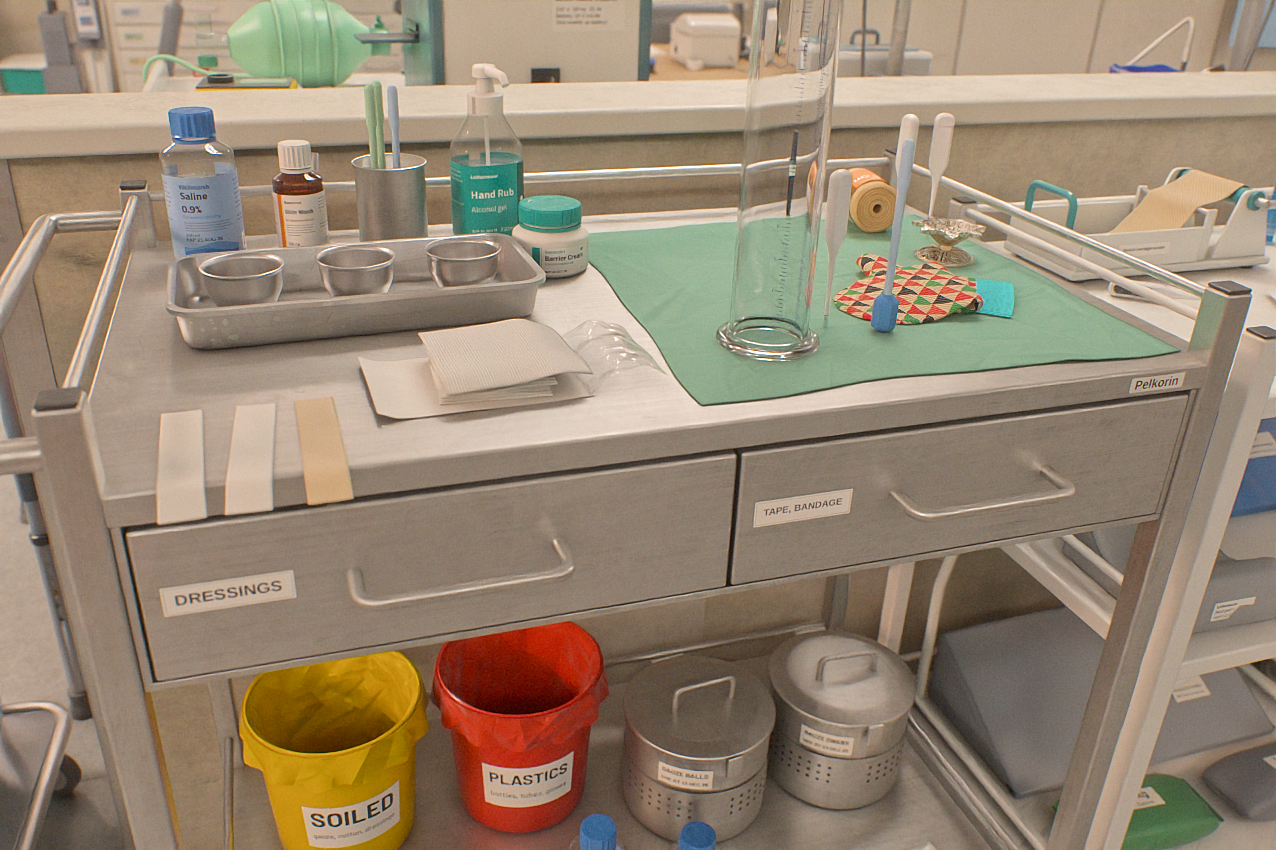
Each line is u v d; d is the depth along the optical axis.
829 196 0.800
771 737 1.260
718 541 0.735
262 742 1.052
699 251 1.021
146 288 0.887
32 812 1.367
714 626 1.545
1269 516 1.289
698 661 1.256
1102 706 0.963
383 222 0.944
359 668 1.201
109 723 0.646
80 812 1.528
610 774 1.277
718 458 0.705
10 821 1.360
